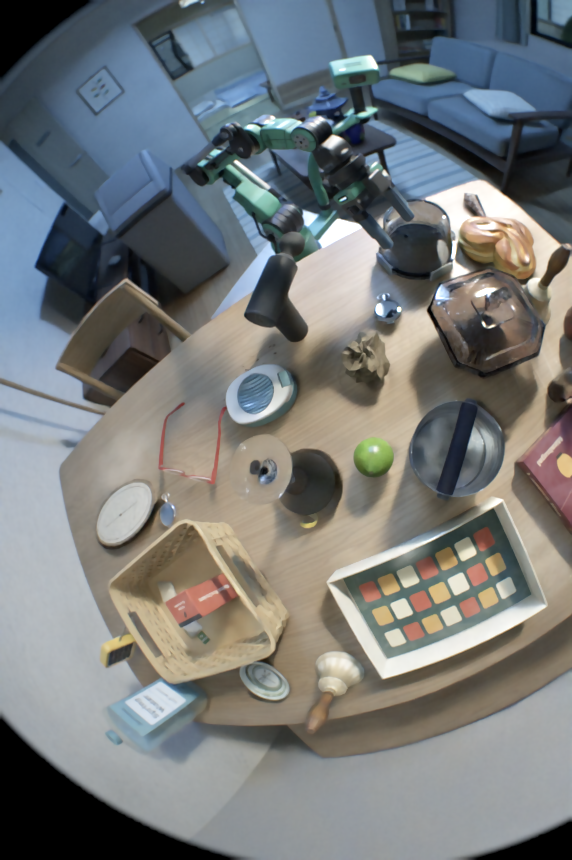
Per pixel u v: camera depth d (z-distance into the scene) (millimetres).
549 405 388
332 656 344
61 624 370
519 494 368
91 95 741
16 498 462
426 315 458
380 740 470
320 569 394
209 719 327
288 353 487
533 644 496
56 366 576
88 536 489
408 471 407
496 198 496
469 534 363
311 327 491
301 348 484
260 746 562
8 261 594
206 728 489
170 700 272
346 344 471
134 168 793
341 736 493
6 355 579
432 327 451
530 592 319
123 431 527
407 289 476
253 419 430
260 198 463
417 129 1611
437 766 327
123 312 652
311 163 503
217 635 384
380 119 1727
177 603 299
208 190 1843
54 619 358
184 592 301
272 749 568
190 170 367
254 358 498
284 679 329
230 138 260
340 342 474
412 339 453
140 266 1454
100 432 545
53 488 646
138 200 882
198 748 375
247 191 451
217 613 396
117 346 989
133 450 509
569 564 321
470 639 298
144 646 313
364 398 444
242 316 526
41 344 804
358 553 391
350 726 504
